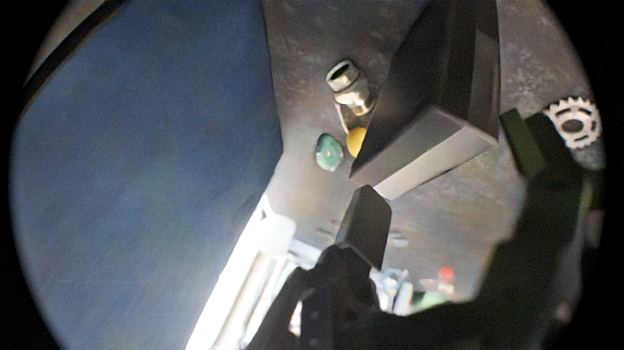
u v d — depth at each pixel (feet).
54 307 0.436
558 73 0.603
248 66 0.877
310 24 0.814
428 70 0.403
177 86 0.601
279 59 1.000
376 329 0.198
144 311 0.773
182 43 0.562
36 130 0.330
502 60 0.659
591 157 0.754
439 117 0.349
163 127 0.607
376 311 0.216
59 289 0.446
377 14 0.702
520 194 1.106
